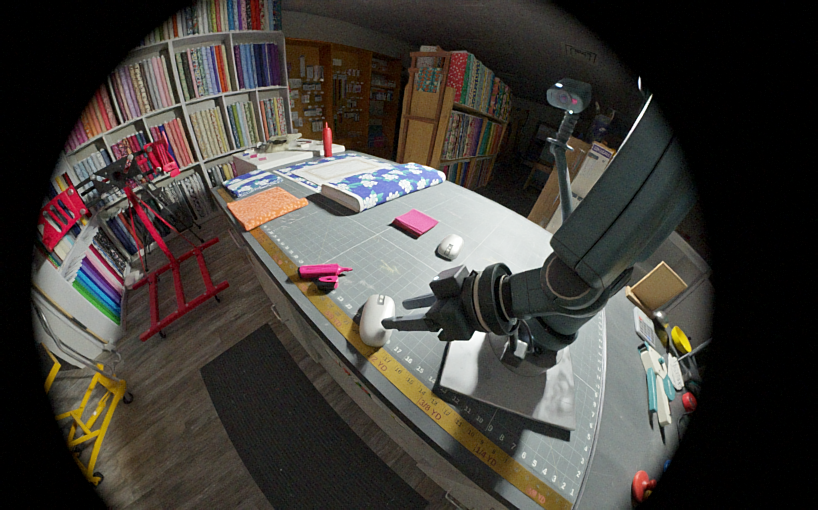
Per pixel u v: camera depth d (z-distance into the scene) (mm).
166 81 968
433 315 195
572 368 312
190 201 1951
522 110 5946
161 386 945
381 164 1013
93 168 872
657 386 237
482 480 204
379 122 3857
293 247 497
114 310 1092
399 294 416
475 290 168
